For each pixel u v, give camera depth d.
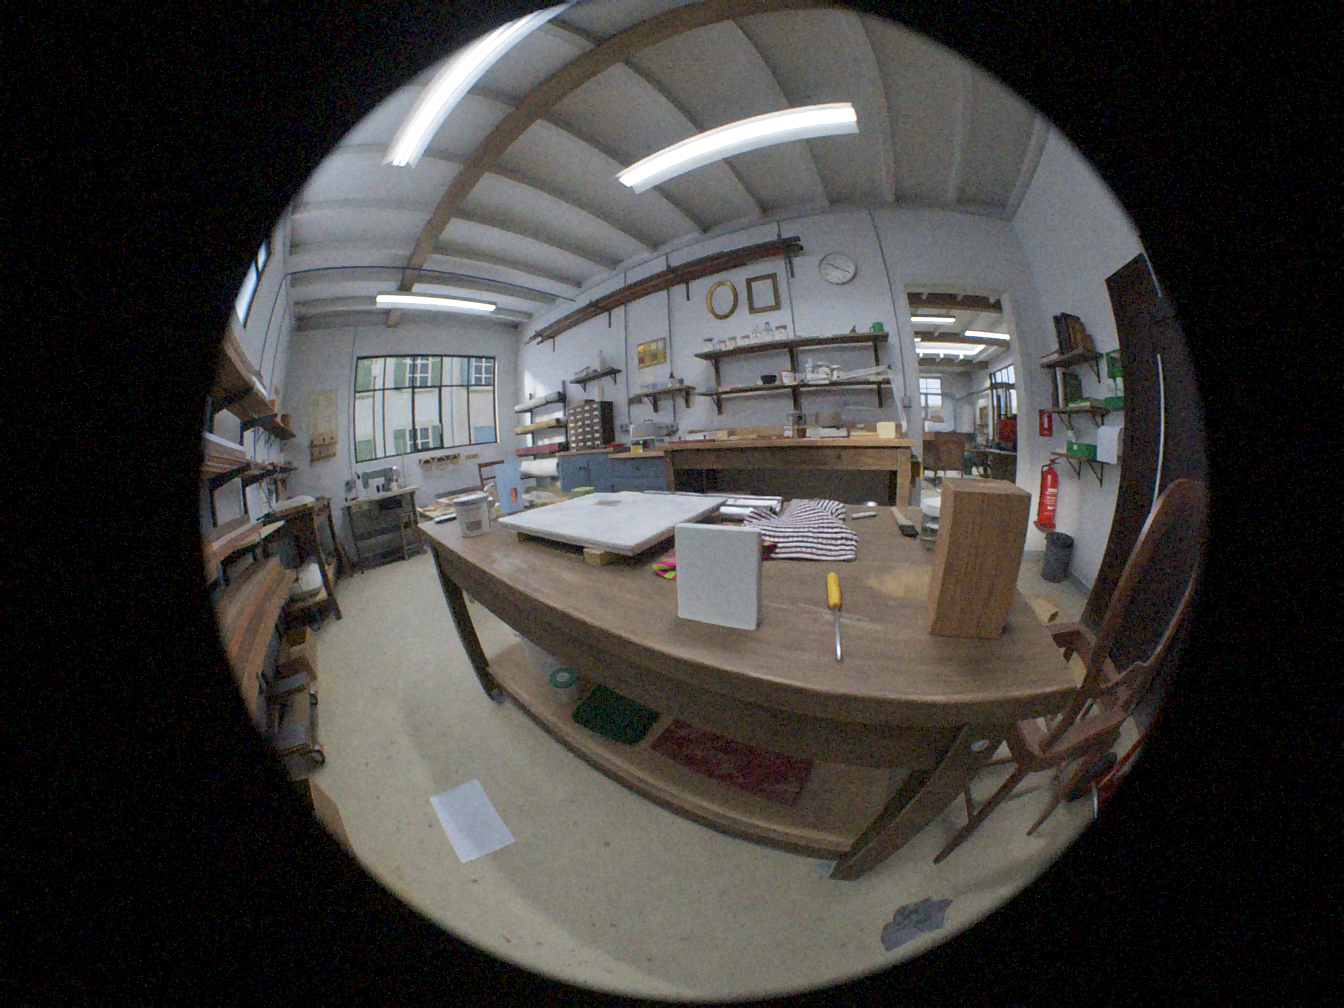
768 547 0.485
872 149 1.019
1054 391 1.119
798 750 0.268
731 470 2.698
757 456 1.860
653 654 0.276
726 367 2.543
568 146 1.023
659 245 2.586
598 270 2.922
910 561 0.397
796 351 2.228
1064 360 0.934
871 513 0.642
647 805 0.576
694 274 2.385
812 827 0.382
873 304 1.877
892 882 0.201
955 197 1.119
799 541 0.472
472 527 0.649
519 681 0.879
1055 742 0.145
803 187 1.644
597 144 1.051
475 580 0.612
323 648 0.704
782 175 1.525
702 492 2.810
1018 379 1.468
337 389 1.669
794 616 0.309
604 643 0.311
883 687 0.186
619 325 2.989
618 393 3.140
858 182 1.440
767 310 2.258
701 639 0.283
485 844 0.296
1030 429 1.434
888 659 0.216
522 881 0.223
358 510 1.853
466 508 0.633
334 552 1.744
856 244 1.795
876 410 2.051
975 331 3.569
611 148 1.148
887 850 0.209
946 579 0.219
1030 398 1.387
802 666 0.230
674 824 0.514
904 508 0.685
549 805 0.518
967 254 1.358
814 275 2.028
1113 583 0.501
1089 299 0.521
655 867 0.369
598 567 0.471
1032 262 0.992
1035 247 0.852
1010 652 0.165
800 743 0.265
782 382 2.187
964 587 0.209
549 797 0.547
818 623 0.290
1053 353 1.023
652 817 0.535
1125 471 0.486
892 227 1.602
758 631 0.289
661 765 0.605
